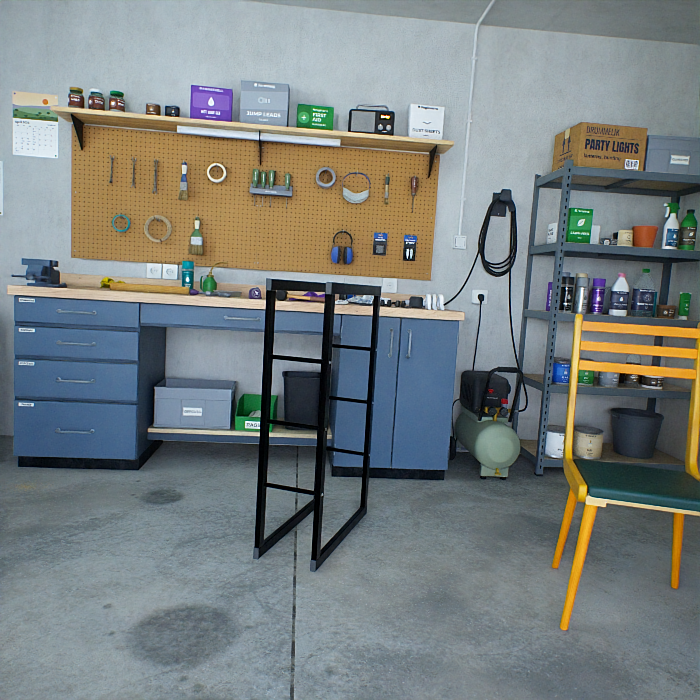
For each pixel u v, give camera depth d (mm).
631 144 3262
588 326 2131
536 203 3632
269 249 3524
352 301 3229
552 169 3518
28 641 1604
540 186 3613
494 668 1603
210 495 2748
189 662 1551
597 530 2616
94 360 2925
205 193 3461
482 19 3394
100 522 2383
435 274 3644
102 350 2904
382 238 3514
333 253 3475
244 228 3500
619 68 3599
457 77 3528
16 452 2924
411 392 3051
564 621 1803
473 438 3244
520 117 3583
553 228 3468
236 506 2633
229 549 2209
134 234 3454
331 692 1469
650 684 1583
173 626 1705
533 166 3621
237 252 3511
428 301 3081
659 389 3392
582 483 1779
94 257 3450
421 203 3567
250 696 1438
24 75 3341
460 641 1716
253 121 3305
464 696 1485
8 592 1838
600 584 2118
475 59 3505
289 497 2782
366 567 2131
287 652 1616
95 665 1520
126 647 1599
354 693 1470
